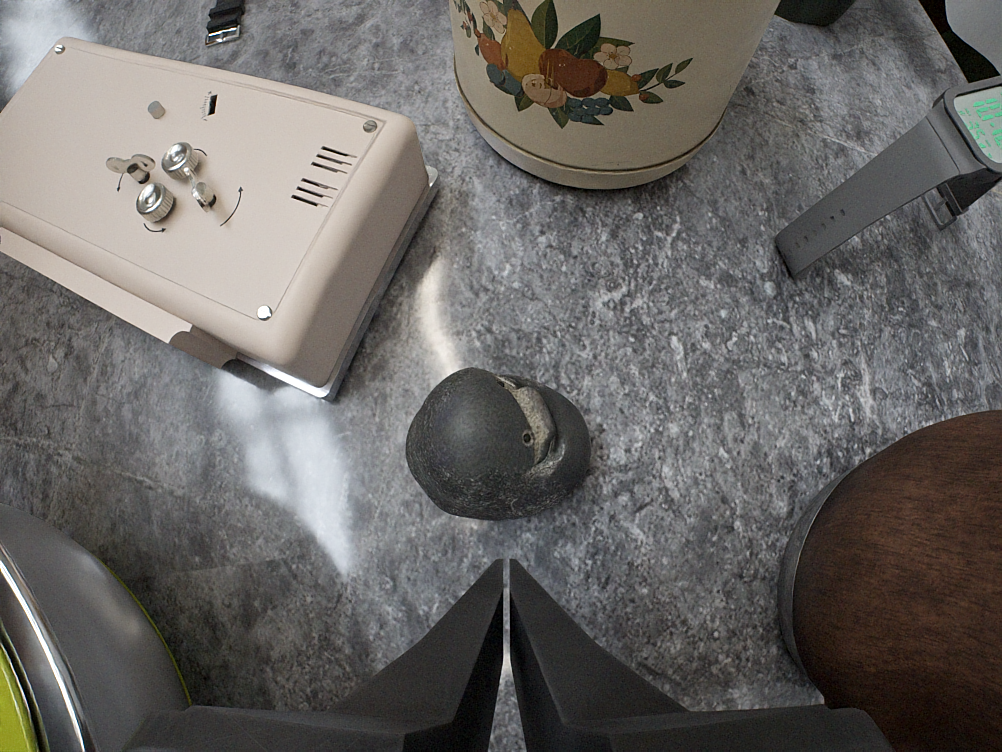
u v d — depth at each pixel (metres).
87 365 0.231
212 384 0.230
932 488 0.134
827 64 0.276
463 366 0.233
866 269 0.246
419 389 0.230
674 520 0.220
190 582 0.210
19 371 0.229
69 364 0.231
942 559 0.117
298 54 0.271
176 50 0.274
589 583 0.214
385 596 0.212
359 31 0.274
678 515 0.220
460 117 0.260
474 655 0.078
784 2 0.270
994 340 0.239
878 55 0.280
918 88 0.276
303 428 0.226
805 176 0.257
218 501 0.218
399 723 0.055
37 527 0.147
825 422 0.229
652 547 0.217
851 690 0.136
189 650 0.203
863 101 0.270
